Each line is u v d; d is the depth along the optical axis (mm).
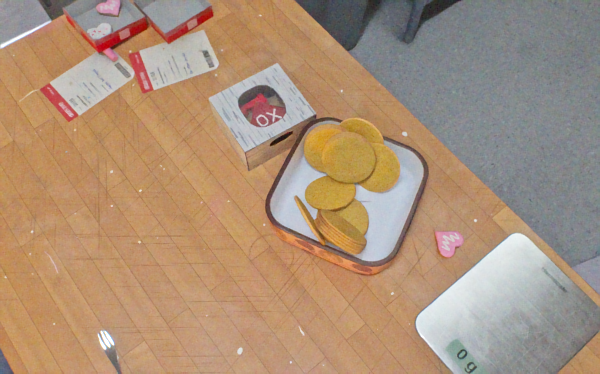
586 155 1869
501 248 745
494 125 1919
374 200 783
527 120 1928
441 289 739
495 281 726
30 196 796
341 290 738
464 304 712
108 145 833
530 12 2140
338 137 738
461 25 2111
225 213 786
